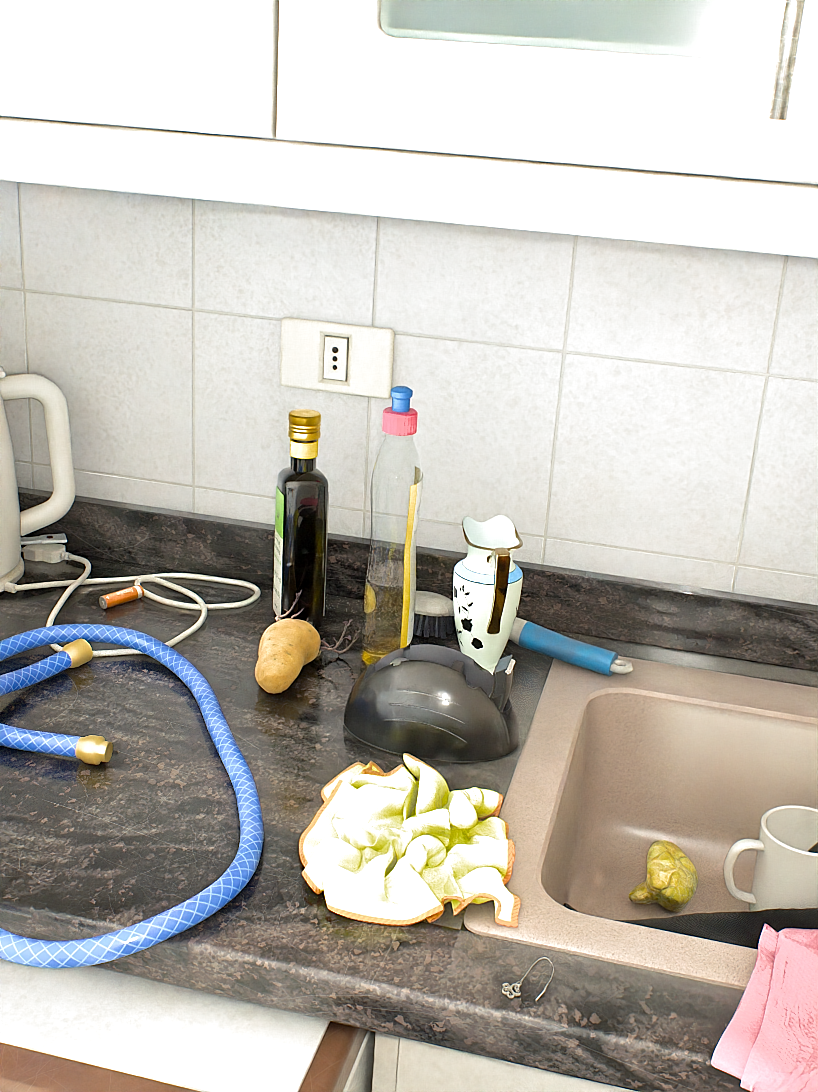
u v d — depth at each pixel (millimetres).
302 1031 890
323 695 1238
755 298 1260
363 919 923
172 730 1159
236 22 945
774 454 1306
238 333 1402
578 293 1300
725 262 1256
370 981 868
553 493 1376
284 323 1376
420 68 925
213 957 889
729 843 1296
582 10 894
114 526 1497
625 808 1315
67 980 923
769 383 1284
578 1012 852
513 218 965
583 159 923
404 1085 945
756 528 1336
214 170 1008
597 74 897
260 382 1415
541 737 1178
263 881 962
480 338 1339
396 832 986
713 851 1299
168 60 967
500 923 921
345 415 1404
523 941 913
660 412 1320
